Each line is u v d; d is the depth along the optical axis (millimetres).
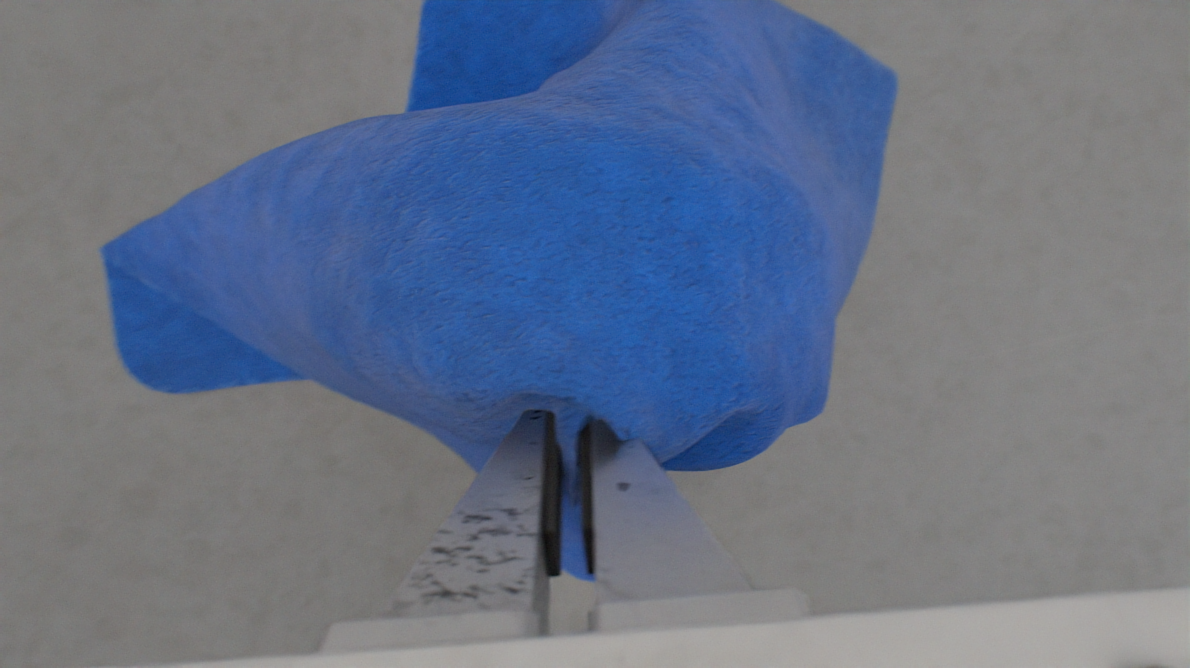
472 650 72
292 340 215
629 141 149
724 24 206
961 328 290
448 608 100
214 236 227
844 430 289
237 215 212
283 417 277
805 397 166
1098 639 68
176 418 275
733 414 153
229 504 277
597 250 142
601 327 136
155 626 277
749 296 151
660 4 203
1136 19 289
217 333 272
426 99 273
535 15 267
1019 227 289
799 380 161
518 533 112
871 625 71
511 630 92
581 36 261
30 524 273
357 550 280
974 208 288
